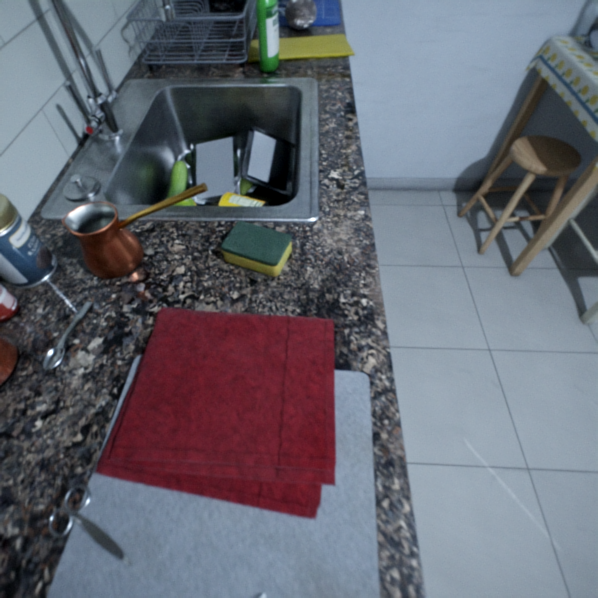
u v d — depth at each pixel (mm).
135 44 998
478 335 1492
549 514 1118
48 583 327
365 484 365
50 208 633
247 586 320
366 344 462
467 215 1919
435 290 1634
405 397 1347
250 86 892
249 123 964
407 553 333
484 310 1564
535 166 1422
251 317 465
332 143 734
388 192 2046
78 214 506
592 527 1096
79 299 517
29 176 622
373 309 493
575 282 1639
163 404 403
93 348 469
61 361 459
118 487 369
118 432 389
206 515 352
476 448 1236
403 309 1578
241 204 776
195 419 393
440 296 1613
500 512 1125
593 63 1263
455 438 1257
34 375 449
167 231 595
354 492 361
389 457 382
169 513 354
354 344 463
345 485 365
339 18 1139
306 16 1052
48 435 405
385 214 1939
